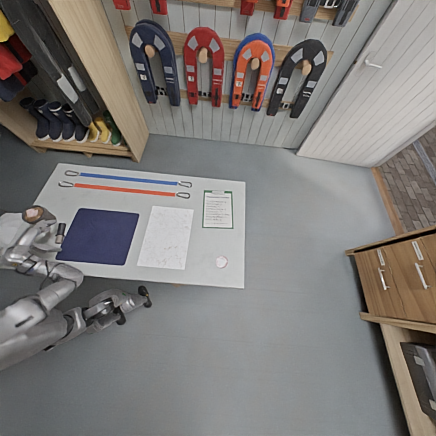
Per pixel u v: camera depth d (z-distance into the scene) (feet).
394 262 4.147
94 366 4.110
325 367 4.387
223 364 4.281
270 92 5.535
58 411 3.760
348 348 4.590
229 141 7.463
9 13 3.180
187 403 3.944
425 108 5.036
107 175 3.039
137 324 4.515
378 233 6.091
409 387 3.826
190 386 4.070
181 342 4.414
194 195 2.992
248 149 7.388
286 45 4.458
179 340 4.428
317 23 4.072
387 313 4.194
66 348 4.217
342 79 5.064
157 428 3.748
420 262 3.635
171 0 3.920
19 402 3.780
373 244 4.729
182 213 2.830
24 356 1.777
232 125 6.736
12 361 1.657
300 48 4.277
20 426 3.633
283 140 7.198
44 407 3.772
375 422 4.012
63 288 1.829
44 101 5.897
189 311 4.714
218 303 4.842
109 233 2.603
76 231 2.584
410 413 3.643
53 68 4.014
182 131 7.175
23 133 6.013
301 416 3.975
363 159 7.007
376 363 4.491
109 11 4.154
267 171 6.948
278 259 5.474
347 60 4.654
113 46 4.596
